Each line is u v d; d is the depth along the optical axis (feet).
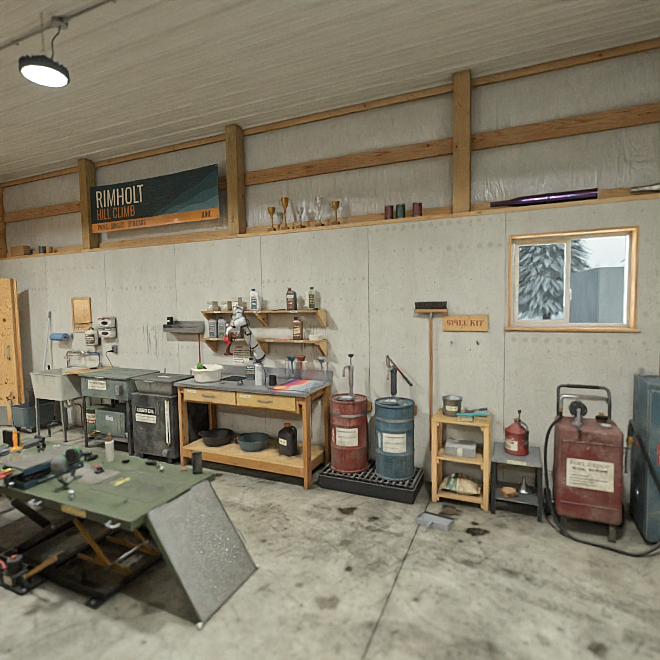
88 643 6.991
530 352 11.490
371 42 10.385
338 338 13.812
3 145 16.621
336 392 13.976
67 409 19.763
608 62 10.848
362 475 12.369
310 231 13.962
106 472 9.609
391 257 12.899
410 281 12.709
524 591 8.046
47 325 19.667
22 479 9.023
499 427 11.953
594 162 11.105
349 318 13.604
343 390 13.867
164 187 16.381
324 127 14.166
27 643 7.013
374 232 13.065
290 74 11.791
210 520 8.641
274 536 10.081
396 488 11.611
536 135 11.534
